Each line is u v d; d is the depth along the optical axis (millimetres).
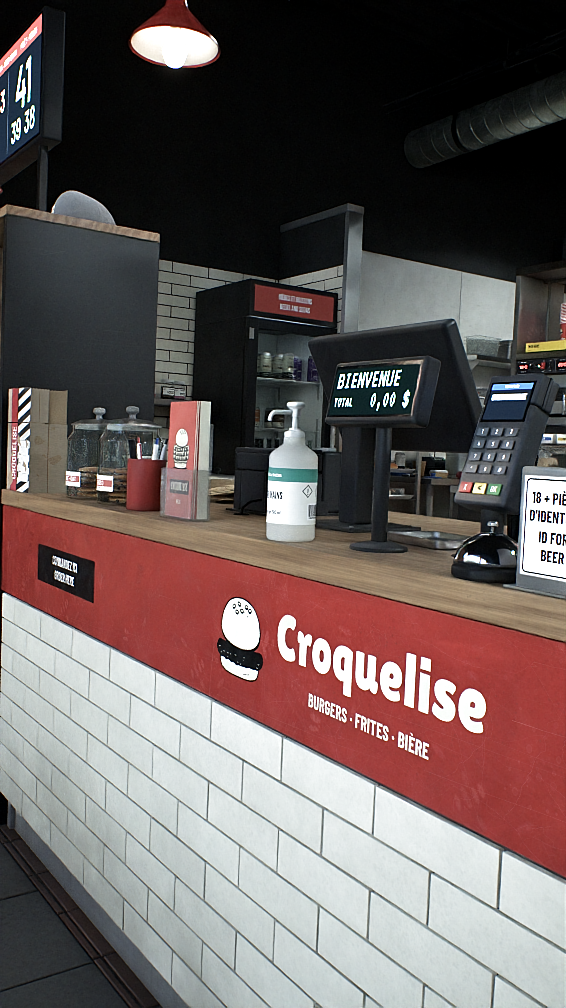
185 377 5298
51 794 1995
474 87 6477
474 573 933
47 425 2152
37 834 2195
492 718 914
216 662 1381
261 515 1733
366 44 5887
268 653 1260
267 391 5545
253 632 1292
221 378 5009
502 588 898
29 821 2119
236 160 5388
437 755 980
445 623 970
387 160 6060
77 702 1867
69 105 4778
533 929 873
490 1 5586
